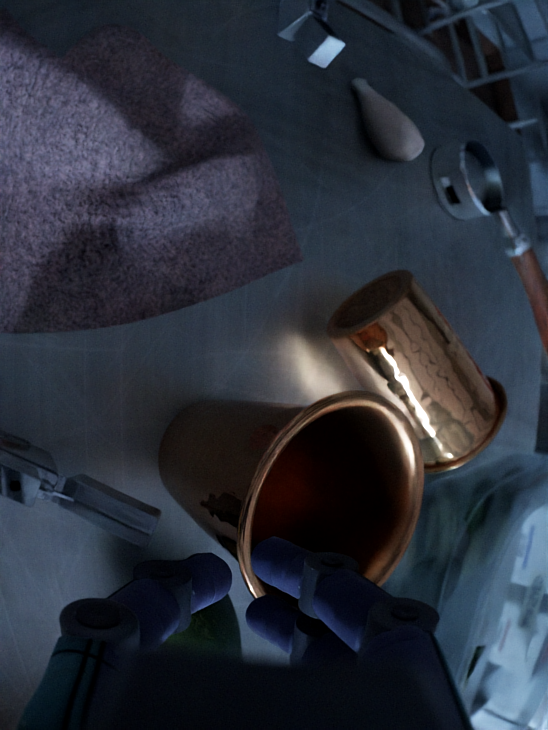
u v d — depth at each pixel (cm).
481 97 209.1
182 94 19.4
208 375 22.1
